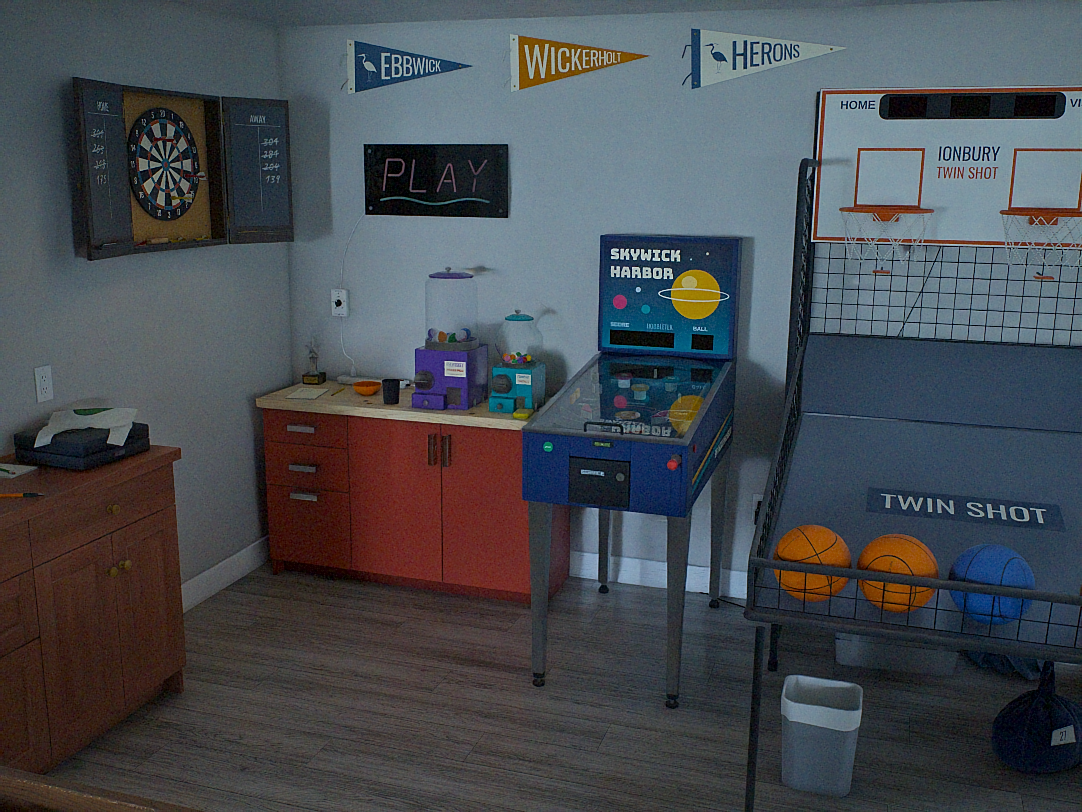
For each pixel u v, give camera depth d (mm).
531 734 3354
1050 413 3455
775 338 4198
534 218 4405
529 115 4323
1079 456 3179
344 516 4457
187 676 3715
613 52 4161
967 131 3769
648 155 4207
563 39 4218
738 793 3046
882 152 3870
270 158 4283
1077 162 3682
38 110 3348
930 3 3789
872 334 4081
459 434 4213
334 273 4745
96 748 3249
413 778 3105
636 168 4232
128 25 3706
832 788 3026
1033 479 3047
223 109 4123
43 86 3360
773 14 3958
